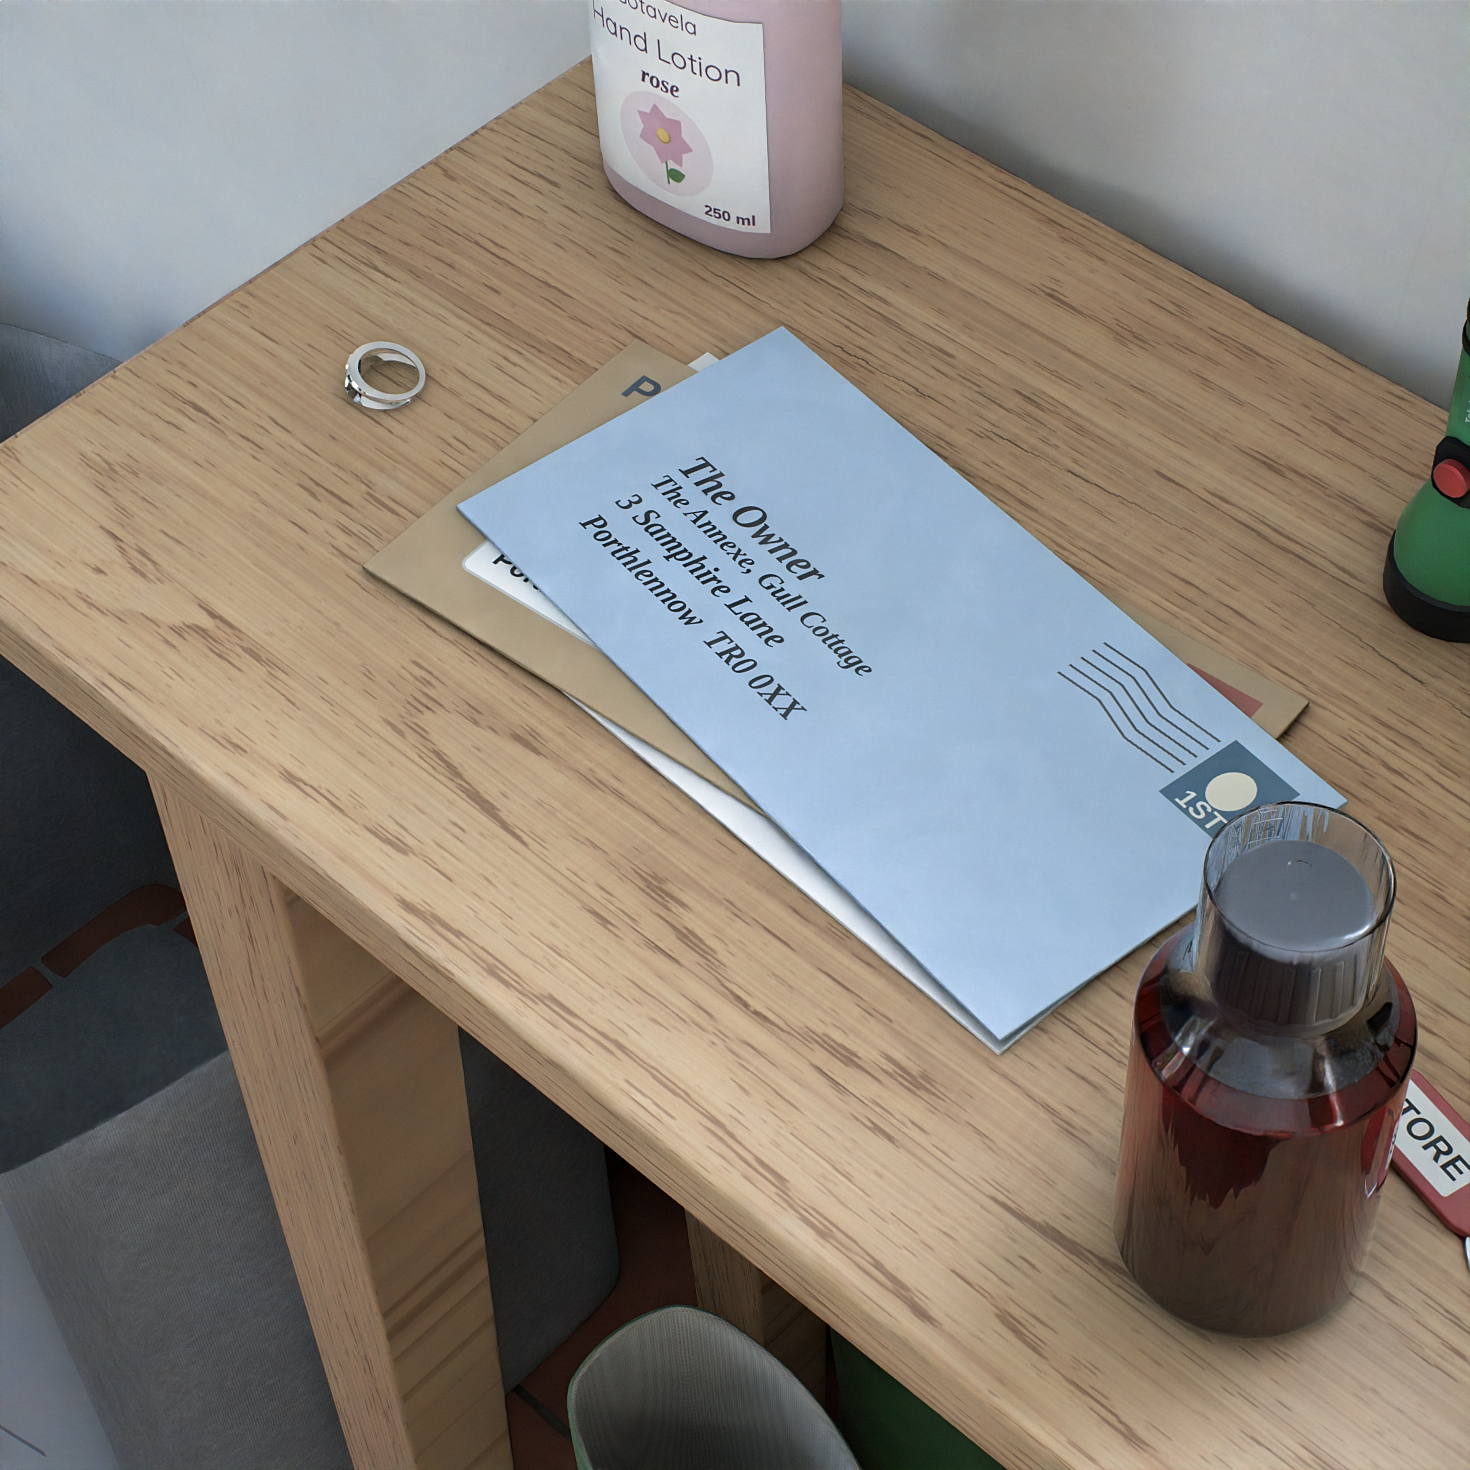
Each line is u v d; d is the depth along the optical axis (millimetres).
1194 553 776
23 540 795
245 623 772
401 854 721
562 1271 1480
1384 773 726
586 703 746
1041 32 866
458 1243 1079
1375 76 784
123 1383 1235
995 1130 664
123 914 1721
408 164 1173
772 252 850
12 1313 1194
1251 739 728
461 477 804
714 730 737
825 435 802
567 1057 682
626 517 785
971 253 855
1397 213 808
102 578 785
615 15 816
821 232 858
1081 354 826
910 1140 664
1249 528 781
